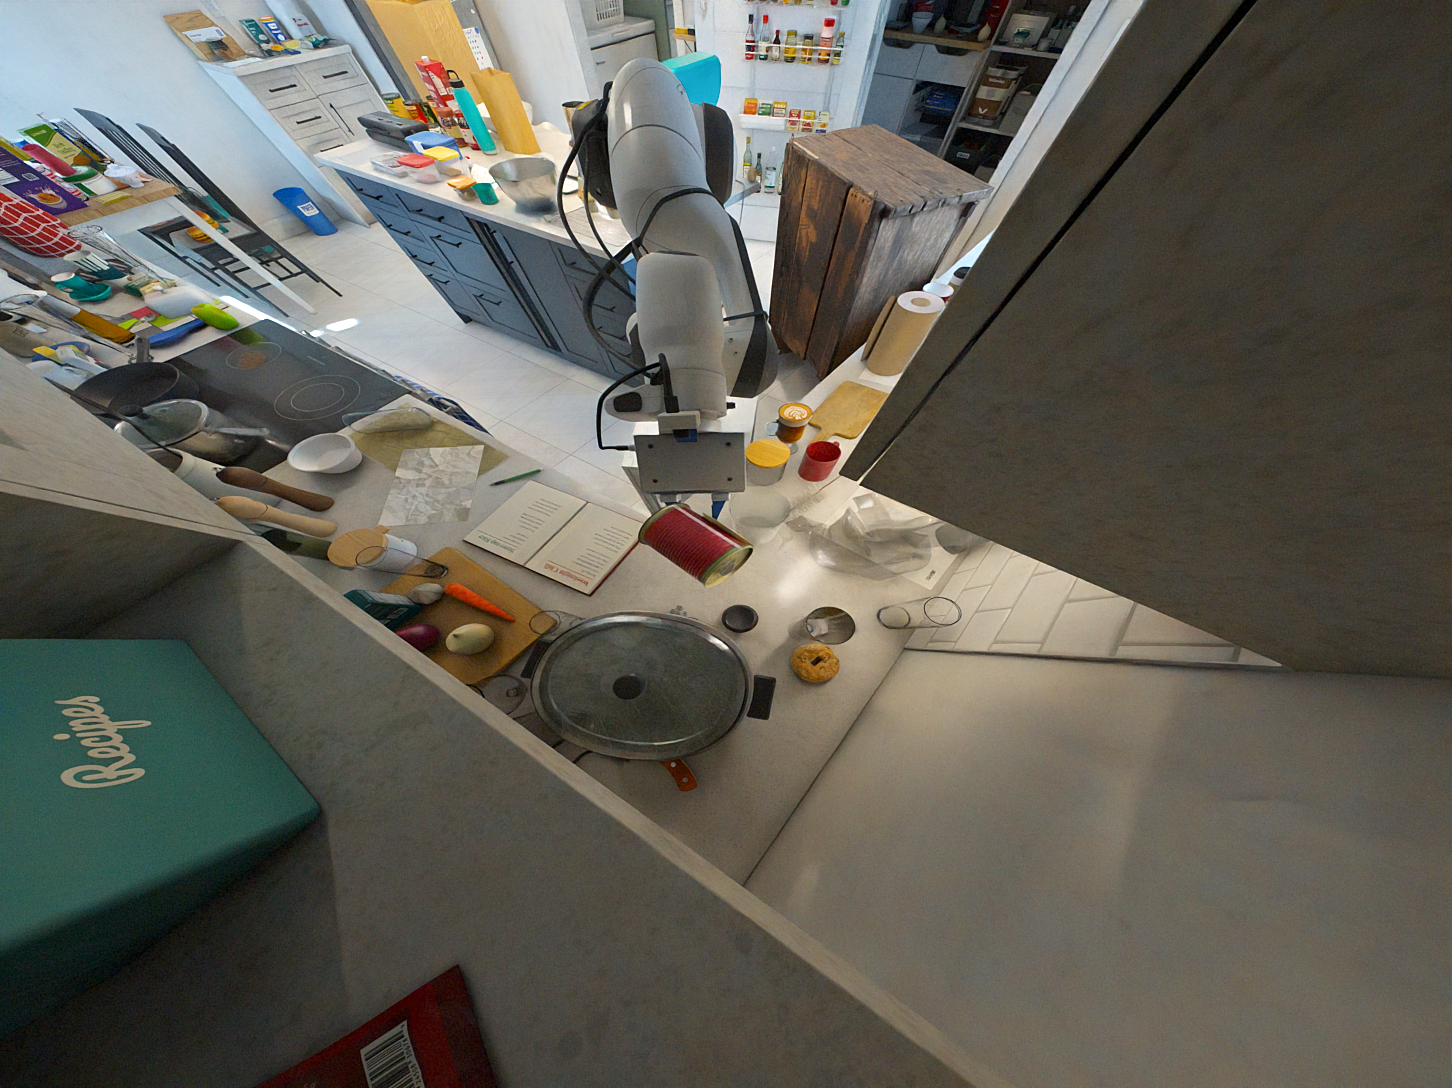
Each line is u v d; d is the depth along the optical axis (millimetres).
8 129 2030
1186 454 134
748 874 527
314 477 840
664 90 338
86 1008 138
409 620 671
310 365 1009
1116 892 200
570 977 141
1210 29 68
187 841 128
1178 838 196
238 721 175
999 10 2361
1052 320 119
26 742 126
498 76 1396
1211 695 231
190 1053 133
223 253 2164
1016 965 212
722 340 337
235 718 176
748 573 733
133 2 2049
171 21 2141
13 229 1082
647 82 334
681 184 355
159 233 2206
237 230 2188
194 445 793
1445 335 84
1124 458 147
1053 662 357
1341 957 137
